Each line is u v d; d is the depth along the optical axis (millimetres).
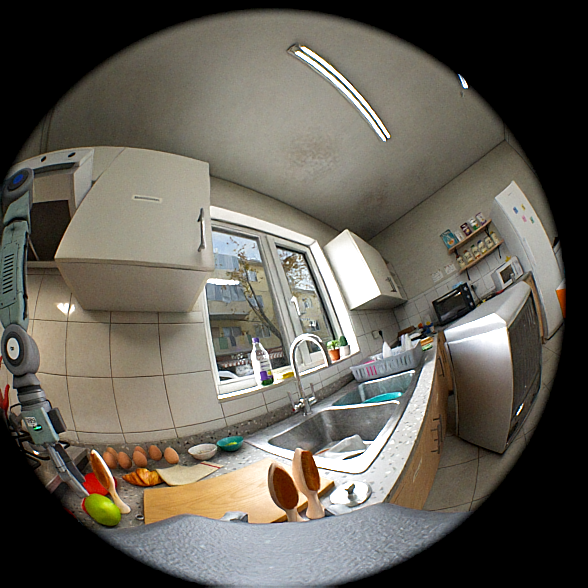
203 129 842
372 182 1612
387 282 1654
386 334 1886
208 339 838
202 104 644
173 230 452
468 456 308
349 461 254
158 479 219
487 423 308
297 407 681
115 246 326
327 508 52
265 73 495
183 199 524
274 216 1498
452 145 814
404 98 520
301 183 1559
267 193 1605
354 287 1499
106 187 343
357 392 890
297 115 870
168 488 191
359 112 801
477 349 546
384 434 302
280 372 991
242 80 530
